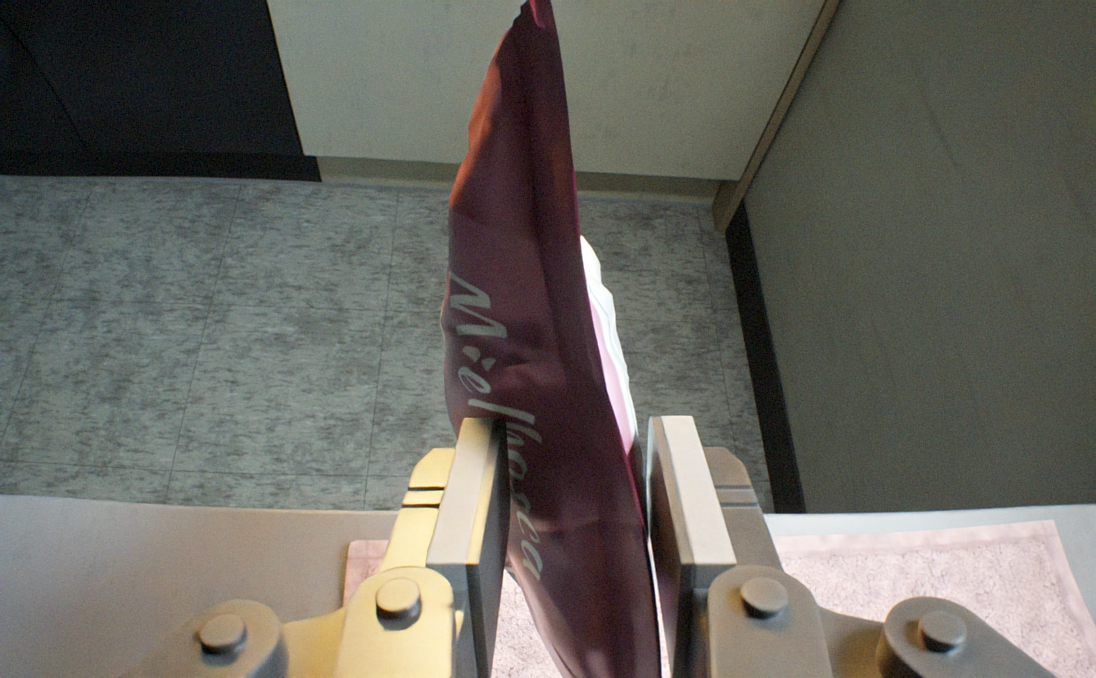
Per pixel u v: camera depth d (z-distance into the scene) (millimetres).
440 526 91
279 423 1123
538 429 116
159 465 1068
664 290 1332
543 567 120
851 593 340
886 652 70
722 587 78
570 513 112
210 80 1054
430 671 69
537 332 112
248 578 318
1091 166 535
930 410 755
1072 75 555
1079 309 545
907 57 802
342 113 1126
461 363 122
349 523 336
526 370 110
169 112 1104
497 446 107
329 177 1348
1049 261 580
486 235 109
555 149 99
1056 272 572
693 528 89
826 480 983
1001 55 637
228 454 1090
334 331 1215
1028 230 607
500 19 983
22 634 293
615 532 105
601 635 111
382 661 70
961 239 709
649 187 1391
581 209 1408
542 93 102
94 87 1044
